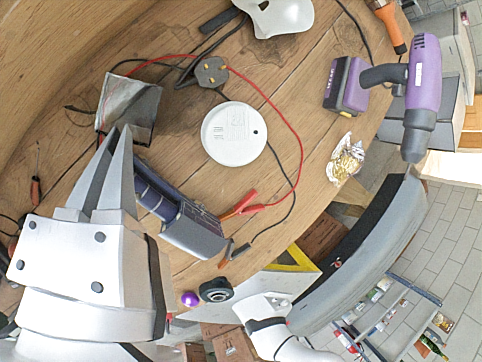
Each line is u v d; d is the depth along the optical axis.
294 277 0.348
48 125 0.226
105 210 0.074
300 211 0.328
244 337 0.350
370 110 0.417
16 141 0.182
